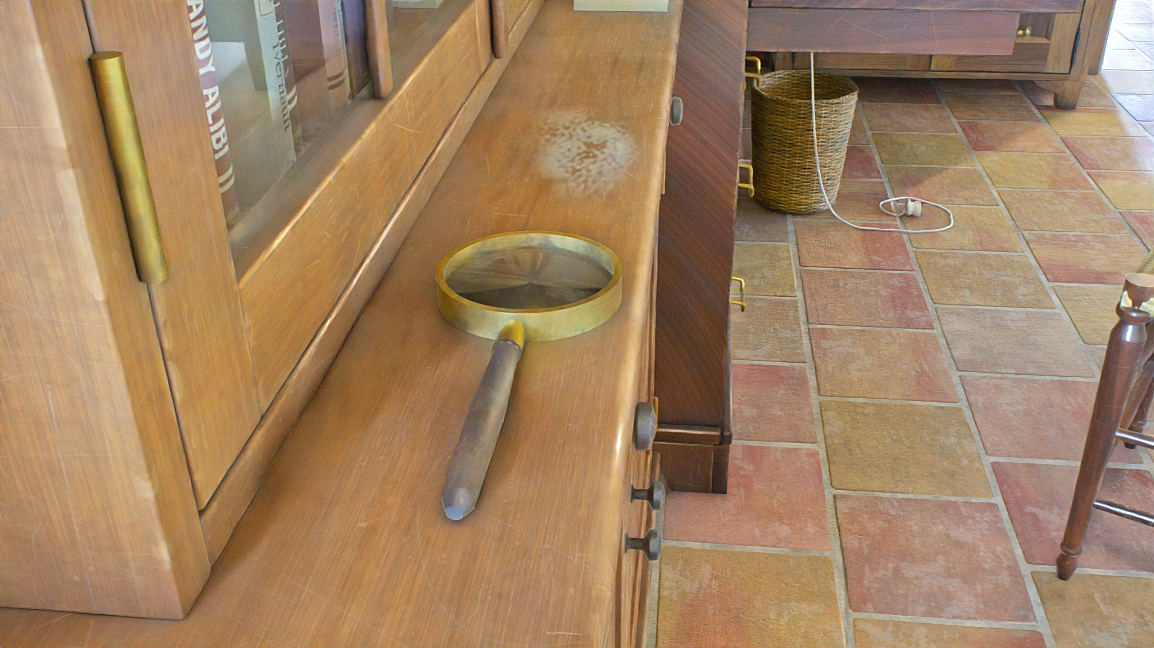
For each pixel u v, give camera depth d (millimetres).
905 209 2620
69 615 333
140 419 297
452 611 332
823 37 1385
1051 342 2094
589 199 609
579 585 341
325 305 444
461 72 676
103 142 272
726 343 1589
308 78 616
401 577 345
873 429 1851
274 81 528
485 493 382
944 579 1532
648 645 1433
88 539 317
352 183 472
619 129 709
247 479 372
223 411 350
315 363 435
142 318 296
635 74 815
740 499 1693
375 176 505
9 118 254
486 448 387
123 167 276
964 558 1569
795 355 2065
